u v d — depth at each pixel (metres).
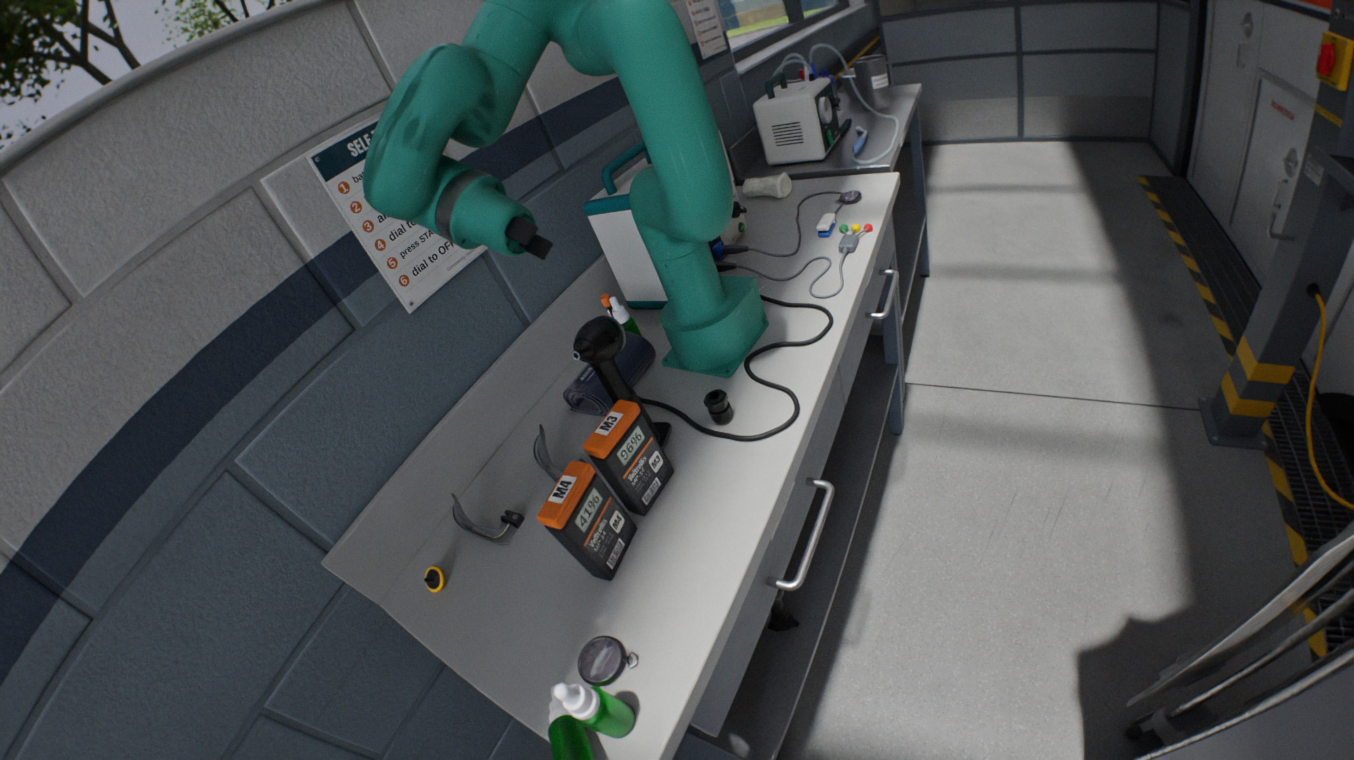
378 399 0.572
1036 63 2.642
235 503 0.415
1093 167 2.515
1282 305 0.820
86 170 0.253
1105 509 1.139
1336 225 0.640
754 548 0.477
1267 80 1.202
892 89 1.664
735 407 0.636
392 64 0.520
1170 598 0.906
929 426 1.555
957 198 2.647
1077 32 2.380
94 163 0.258
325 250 0.492
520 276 0.760
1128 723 0.764
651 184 0.540
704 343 0.672
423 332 0.623
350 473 0.542
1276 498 0.927
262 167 0.413
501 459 0.699
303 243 0.468
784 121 1.187
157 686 0.314
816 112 1.143
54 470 0.249
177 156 0.329
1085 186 2.375
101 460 0.291
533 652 0.451
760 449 0.570
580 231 0.866
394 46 0.516
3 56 1.786
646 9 0.371
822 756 0.952
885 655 1.083
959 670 0.997
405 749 0.589
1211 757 0.376
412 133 0.361
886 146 1.199
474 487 0.670
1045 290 1.854
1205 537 0.962
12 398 0.213
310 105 0.443
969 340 1.784
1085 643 0.927
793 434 0.572
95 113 0.247
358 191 0.512
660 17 0.380
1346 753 0.189
